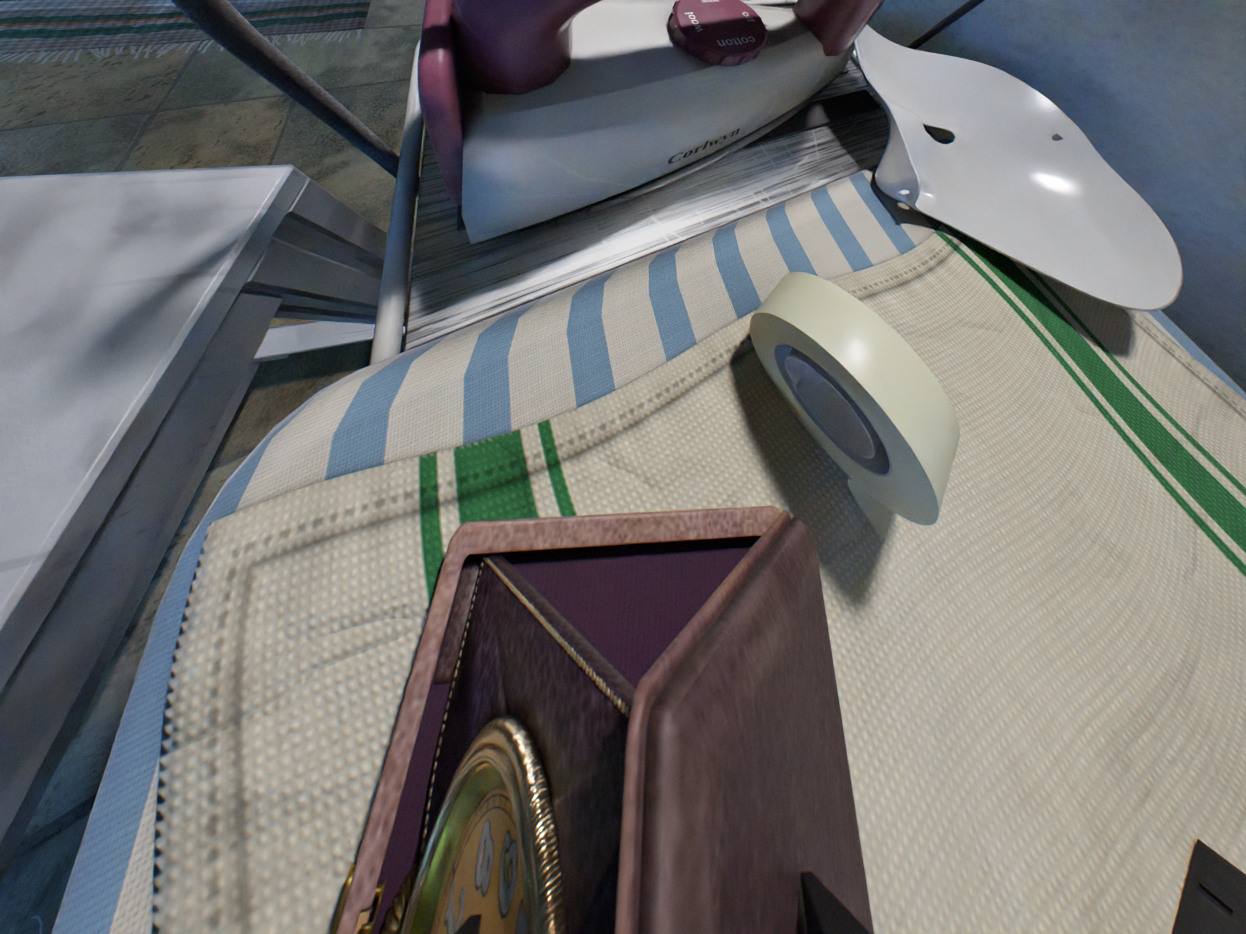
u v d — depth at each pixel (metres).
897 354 0.096
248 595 0.076
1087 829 0.080
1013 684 0.092
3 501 0.080
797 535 0.088
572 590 0.084
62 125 0.752
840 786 0.065
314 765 0.067
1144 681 0.098
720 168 0.198
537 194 0.124
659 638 0.083
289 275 0.145
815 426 0.111
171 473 0.107
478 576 0.082
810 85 0.212
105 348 0.099
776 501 0.104
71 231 0.113
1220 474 0.137
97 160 0.725
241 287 0.122
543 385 0.111
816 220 0.172
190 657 0.071
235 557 0.079
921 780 0.080
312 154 0.826
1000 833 0.078
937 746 0.084
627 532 0.089
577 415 0.107
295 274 0.149
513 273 0.142
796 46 0.189
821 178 0.210
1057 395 0.143
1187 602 0.111
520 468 0.098
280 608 0.076
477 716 0.066
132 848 0.060
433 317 0.128
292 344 0.534
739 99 0.166
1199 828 0.084
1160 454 0.137
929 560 0.104
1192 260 0.215
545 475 0.098
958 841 0.077
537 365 0.113
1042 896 0.074
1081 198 0.197
